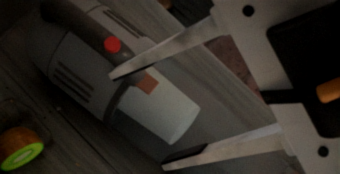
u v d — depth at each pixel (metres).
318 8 0.435
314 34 0.425
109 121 0.981
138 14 1.082
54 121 1.059
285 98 0.460
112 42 0.912
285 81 0.468
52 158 1.049
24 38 1.087
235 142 0.537
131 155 1.042
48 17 0.960
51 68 0.989
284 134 0.507
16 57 1.082
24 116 1.064
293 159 1.026
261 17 0.456
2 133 1.018
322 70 0.431
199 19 1.923
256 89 1.881
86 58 0.964
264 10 0.453
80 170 1.043
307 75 0.436
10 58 1.082
